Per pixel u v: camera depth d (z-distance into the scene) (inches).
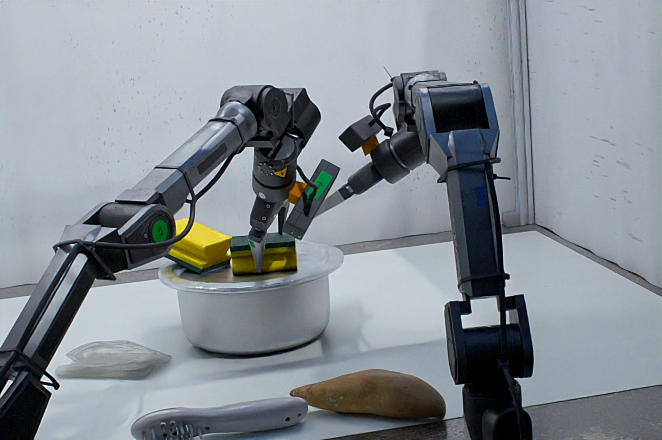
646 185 72.16
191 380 62.00
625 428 51.19
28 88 83.01
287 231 60.73
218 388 60.44
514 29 88.47
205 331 64.99
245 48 85.77
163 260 87.58
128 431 55.51
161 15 84.00
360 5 86.99
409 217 91.23
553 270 77.82
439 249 86.12
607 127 77.05
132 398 59.97
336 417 55.20
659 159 70.10
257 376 61.80
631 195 74.82
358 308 72.76
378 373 54.68
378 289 76.70
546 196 89.62
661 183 70.27
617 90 74.69
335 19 86.72
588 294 71.69
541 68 87.38
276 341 64.51
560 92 83.68
